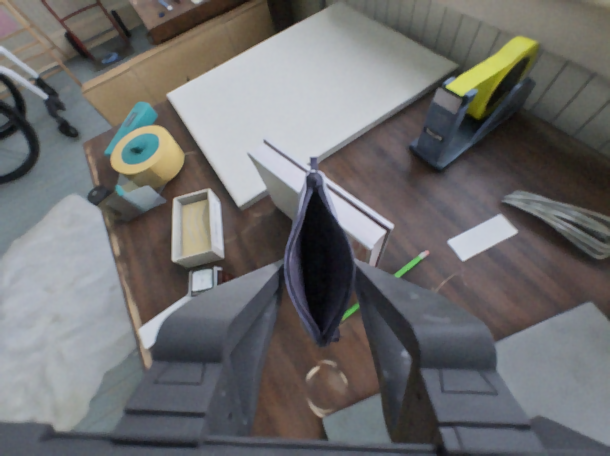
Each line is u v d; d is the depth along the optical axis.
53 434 0.058
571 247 0.346
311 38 0.612
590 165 0.392
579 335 0.294
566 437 0.252
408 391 0.073
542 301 0.323
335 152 0.474
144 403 0.060
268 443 0.056
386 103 0.485
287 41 0.621
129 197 0.443
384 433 0.281
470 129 0.436
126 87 0.784
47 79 2.226
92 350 1.103
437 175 0.423
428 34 0.593
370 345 0.110
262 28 0.866
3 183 1.677
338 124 0.479
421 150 0.428
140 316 0.391
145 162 0.455
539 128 0.434
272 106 0.527
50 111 1.632
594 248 0.324
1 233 1.517
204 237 0.409
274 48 0.616
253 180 0.450
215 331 0.069
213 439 0.057
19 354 1.138
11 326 1.214
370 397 0.299
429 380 0.063
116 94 0.783
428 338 0.066
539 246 0.352
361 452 0.054
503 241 0.362
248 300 0.086
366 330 0.116
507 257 0.352
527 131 0.435
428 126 0.385
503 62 0.345
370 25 0.600
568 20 0.378
